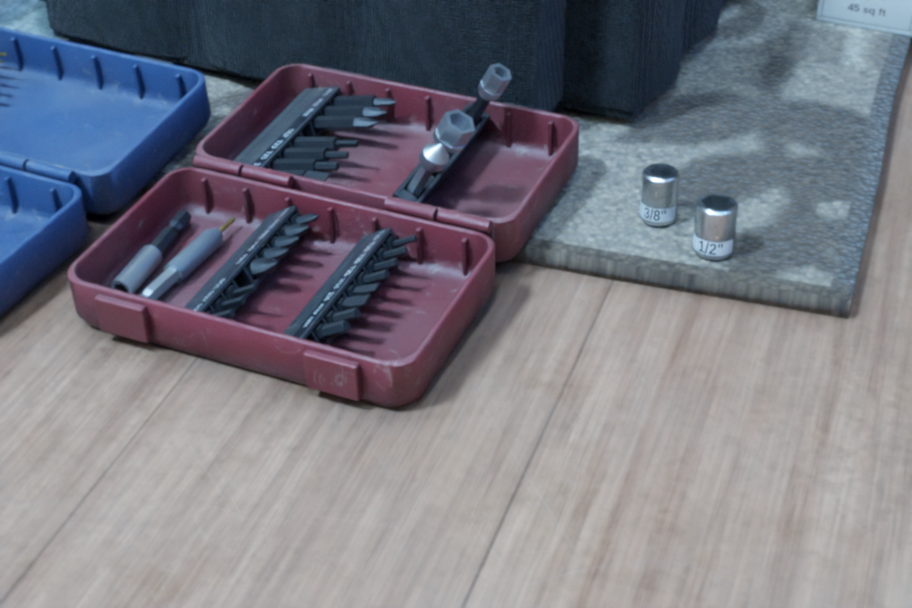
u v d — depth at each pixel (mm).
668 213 716
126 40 854
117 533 564
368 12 783
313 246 709
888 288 694
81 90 819
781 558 552
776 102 827
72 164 768
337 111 776
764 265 694
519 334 666
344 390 617
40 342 663
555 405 625
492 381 639
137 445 606
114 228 686
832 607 532
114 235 686
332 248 707
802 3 935
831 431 611
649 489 583
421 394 625
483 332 668
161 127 749
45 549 558
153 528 566
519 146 767
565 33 784
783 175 762
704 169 767
